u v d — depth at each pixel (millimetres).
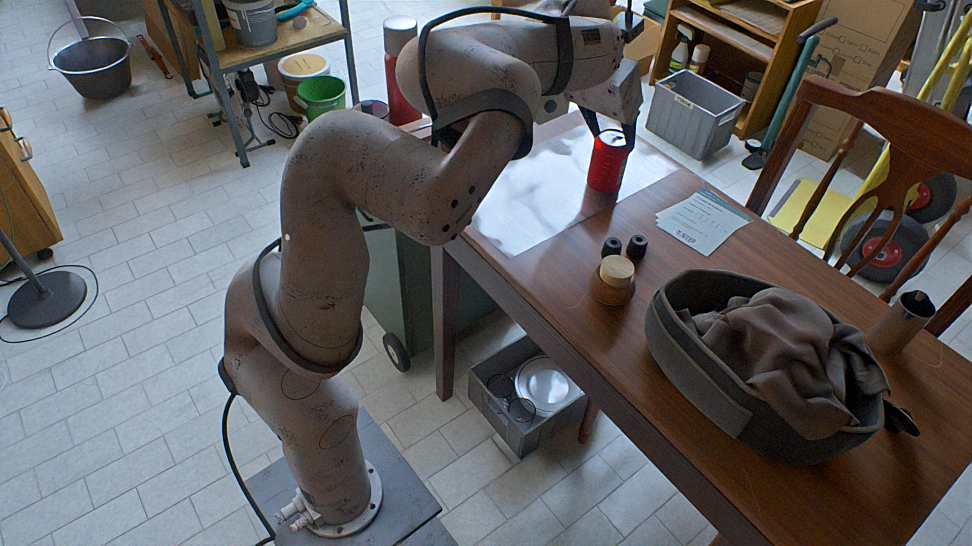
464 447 1589
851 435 701
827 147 2455
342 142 553
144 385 1679
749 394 725
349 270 567
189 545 1396
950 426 825
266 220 2145
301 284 564
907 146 1058
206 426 1602
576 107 2701
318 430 655
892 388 865
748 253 1043
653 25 2777
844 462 785
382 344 1802
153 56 2840
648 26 2803
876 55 2155
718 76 2847
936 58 2020
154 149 2402
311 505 827
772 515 735
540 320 970
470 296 1706
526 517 1470
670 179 1173
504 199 1115
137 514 1438
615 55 748
